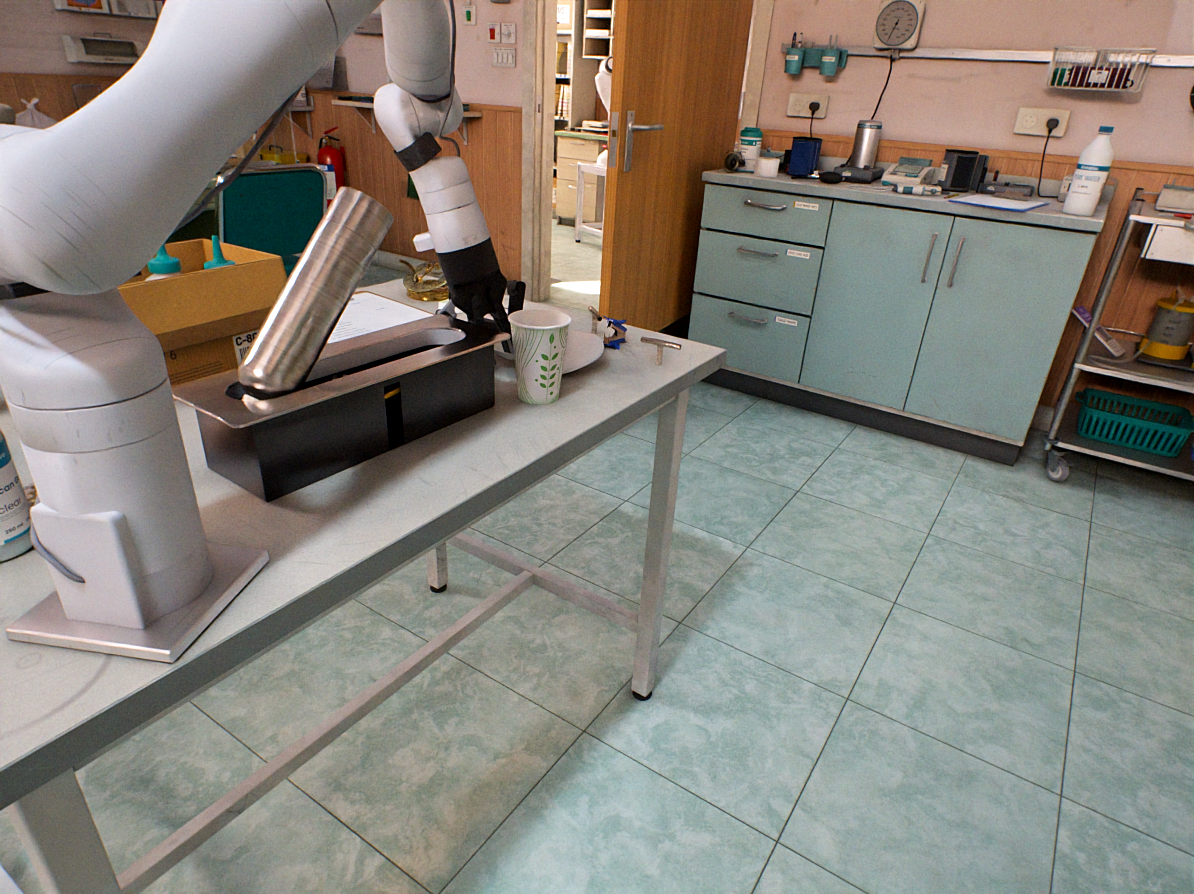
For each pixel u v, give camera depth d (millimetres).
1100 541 2173
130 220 431
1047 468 2520
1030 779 1390
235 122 478
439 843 1207
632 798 1303
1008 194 2472
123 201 425
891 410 2708
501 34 3608
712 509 2211
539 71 3587
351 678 1519
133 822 1208
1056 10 2431
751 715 1492
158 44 439
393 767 1332
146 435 490
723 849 1226
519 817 1257
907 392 2633
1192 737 1507
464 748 1379
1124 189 2492
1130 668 1684
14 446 778
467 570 1871
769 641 1696
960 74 2638
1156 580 2008
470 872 1166
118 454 479
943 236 2392
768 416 2865
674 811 1285
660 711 1488
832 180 2582
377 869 1161
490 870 1171
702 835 1247
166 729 1378
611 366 1099
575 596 1516
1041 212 2216
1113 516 2312
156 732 1371
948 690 1587
